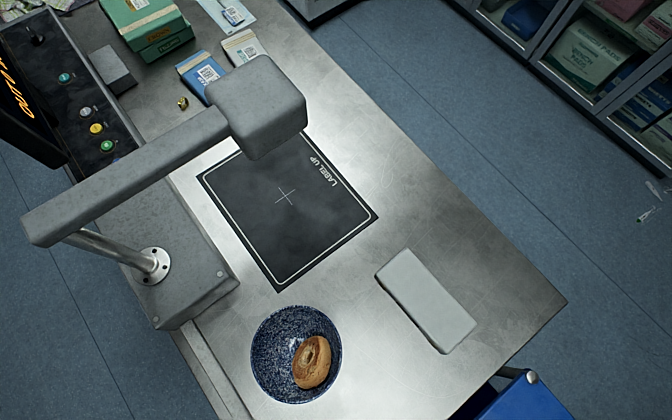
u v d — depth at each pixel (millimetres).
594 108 1743
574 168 1777
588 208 1702
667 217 1688
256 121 407
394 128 802
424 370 627
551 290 677
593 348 1482
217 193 739
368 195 744
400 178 758
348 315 659
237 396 598
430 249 704
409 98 1920
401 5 2160
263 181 750
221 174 755
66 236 384
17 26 790
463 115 1884
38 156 531
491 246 707
